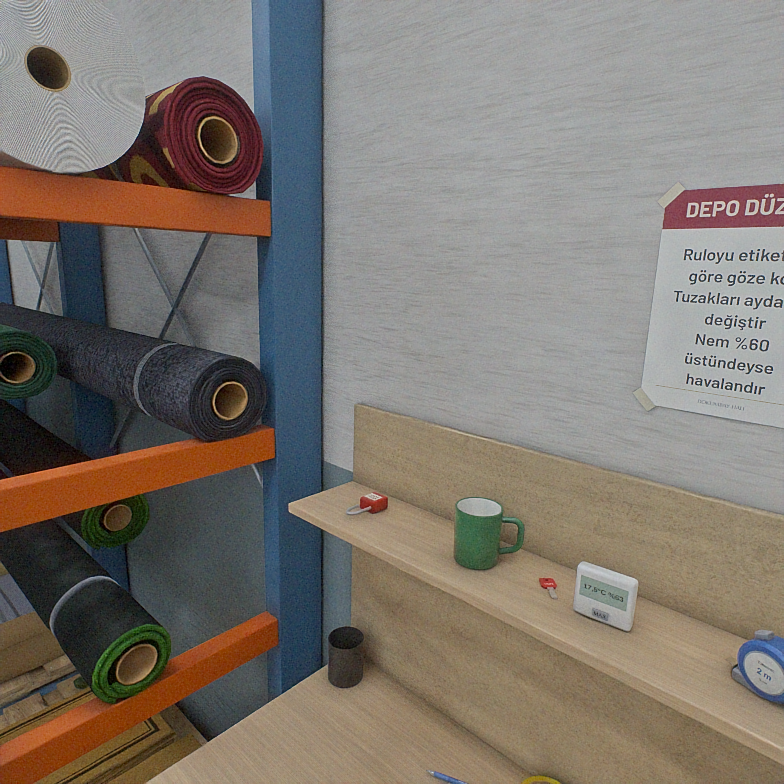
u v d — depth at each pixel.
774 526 0.704
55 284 2.495
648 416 0.810
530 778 0.966
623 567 0.848
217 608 1.854
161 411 1.147
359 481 1.238
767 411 0.707
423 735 1.106
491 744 1.083
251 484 1.592
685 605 0.793
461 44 0.931
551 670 0.963
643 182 0.769
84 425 2.137
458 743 1.090
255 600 1.672
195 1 1.439
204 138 1.081
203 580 1.896
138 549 2.267
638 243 0.785
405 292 1.093
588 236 0.832
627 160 0.779
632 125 0.768
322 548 1.403
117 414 2.212
